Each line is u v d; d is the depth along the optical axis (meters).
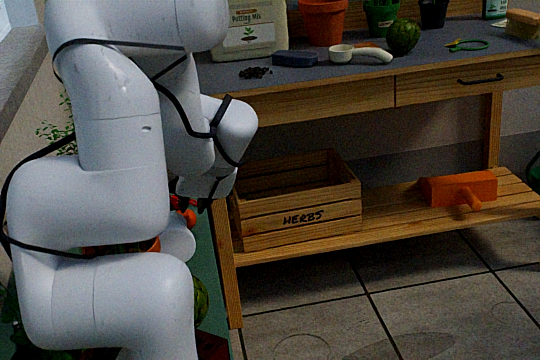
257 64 2.000
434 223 2.218
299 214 2.136
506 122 2.591
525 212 2.227
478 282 2.269
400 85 1.901
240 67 1.988
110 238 0.650
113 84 0.618
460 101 2.518
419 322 2.110
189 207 1.429
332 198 2.136
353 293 2.278
